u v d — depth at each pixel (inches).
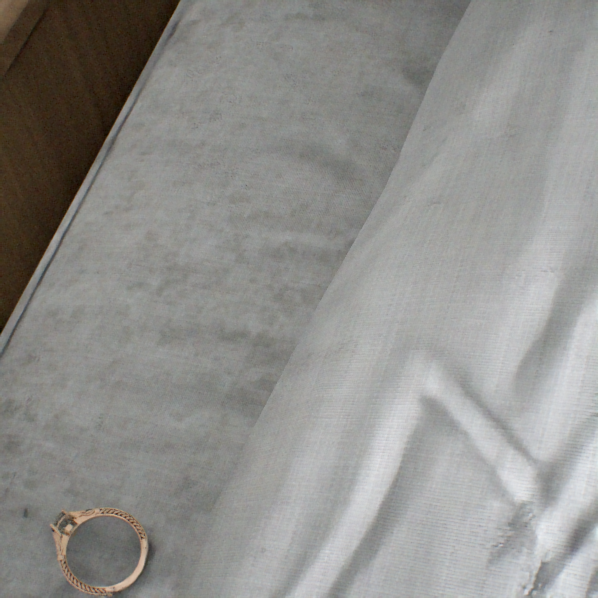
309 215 12.74
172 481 11.08
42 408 11.80
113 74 21.12
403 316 7.53
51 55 18.96
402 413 7.12
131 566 10.64
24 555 10.83
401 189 8.75
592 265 7.04
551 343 6.91
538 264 7.20
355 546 6.90
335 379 7.55
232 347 11.87
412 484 6.89
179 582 7.59
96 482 11.18
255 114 13.72
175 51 14.83
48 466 11.35
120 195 13.44
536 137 8.07
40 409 11.80
